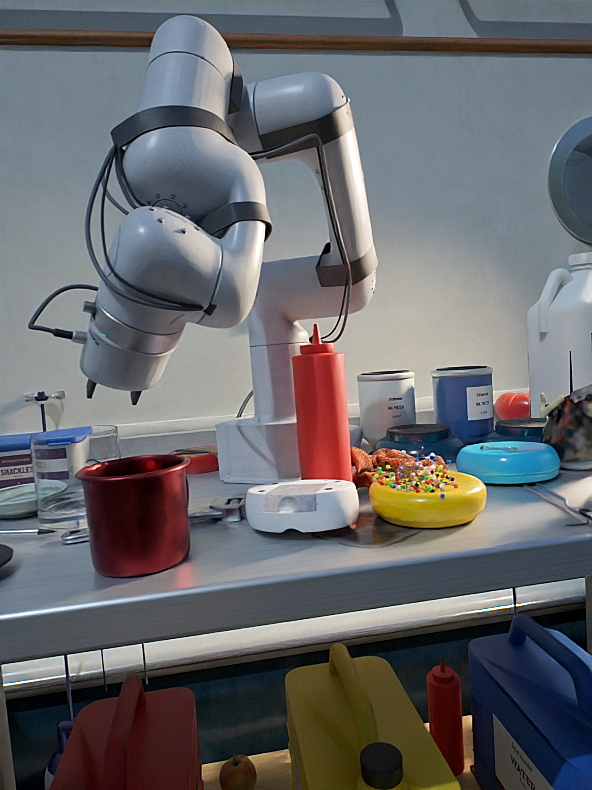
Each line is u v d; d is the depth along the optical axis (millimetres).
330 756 658
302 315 689
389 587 406
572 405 620
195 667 1354
